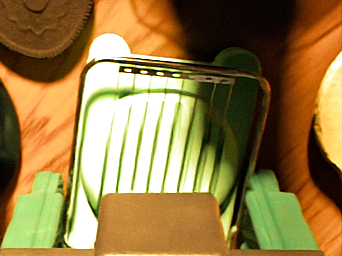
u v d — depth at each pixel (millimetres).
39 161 295
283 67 274
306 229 224
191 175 266
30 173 297
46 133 291
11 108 282
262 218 234
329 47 270
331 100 264
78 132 263
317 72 273
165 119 259
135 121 260
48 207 253
